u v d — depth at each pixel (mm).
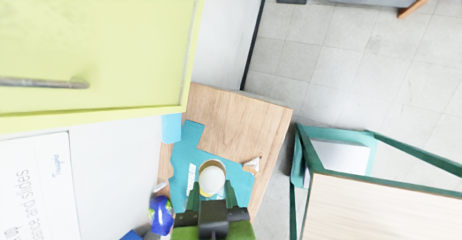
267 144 425
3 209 247
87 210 398
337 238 382
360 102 1058
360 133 974
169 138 490
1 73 121
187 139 532
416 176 987
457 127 869
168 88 316
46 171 291
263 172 443
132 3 201
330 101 1133
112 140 411
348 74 1062
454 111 865
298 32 1145
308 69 1159
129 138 461
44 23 135
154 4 230
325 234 393
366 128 1067
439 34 841
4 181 240
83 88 152
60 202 330
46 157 285
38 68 140
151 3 225
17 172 253
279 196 1410
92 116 192
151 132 538
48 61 145
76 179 352
